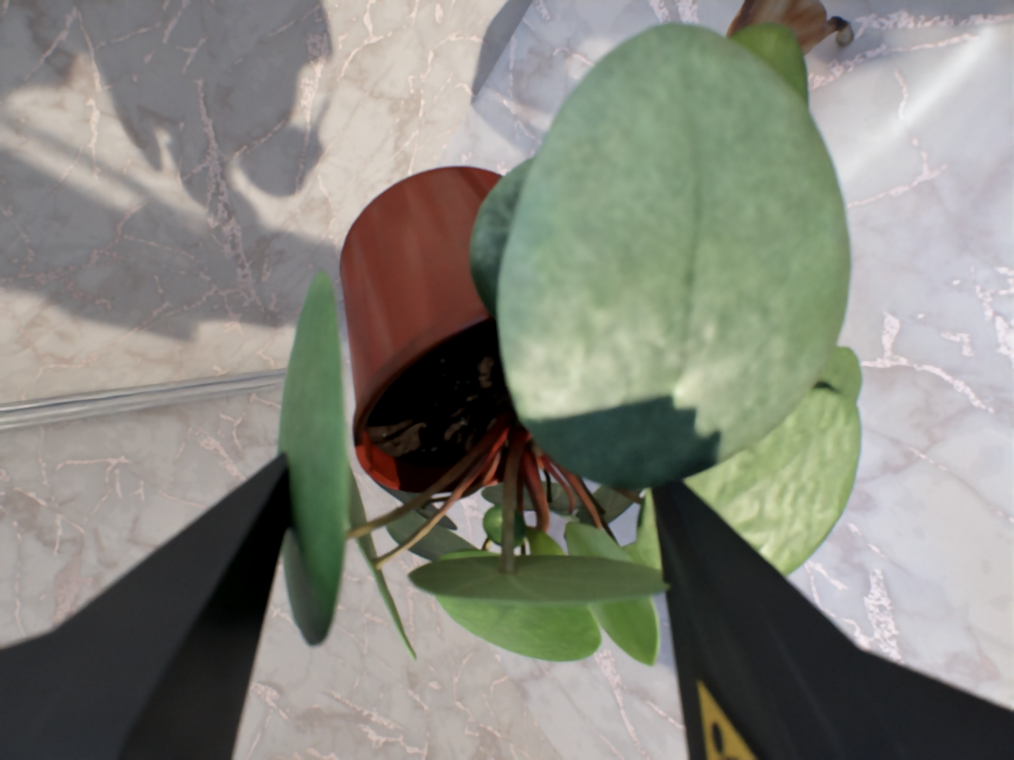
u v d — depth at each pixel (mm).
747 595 80
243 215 510
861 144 388
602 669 586
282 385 749
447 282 141
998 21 339
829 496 135
